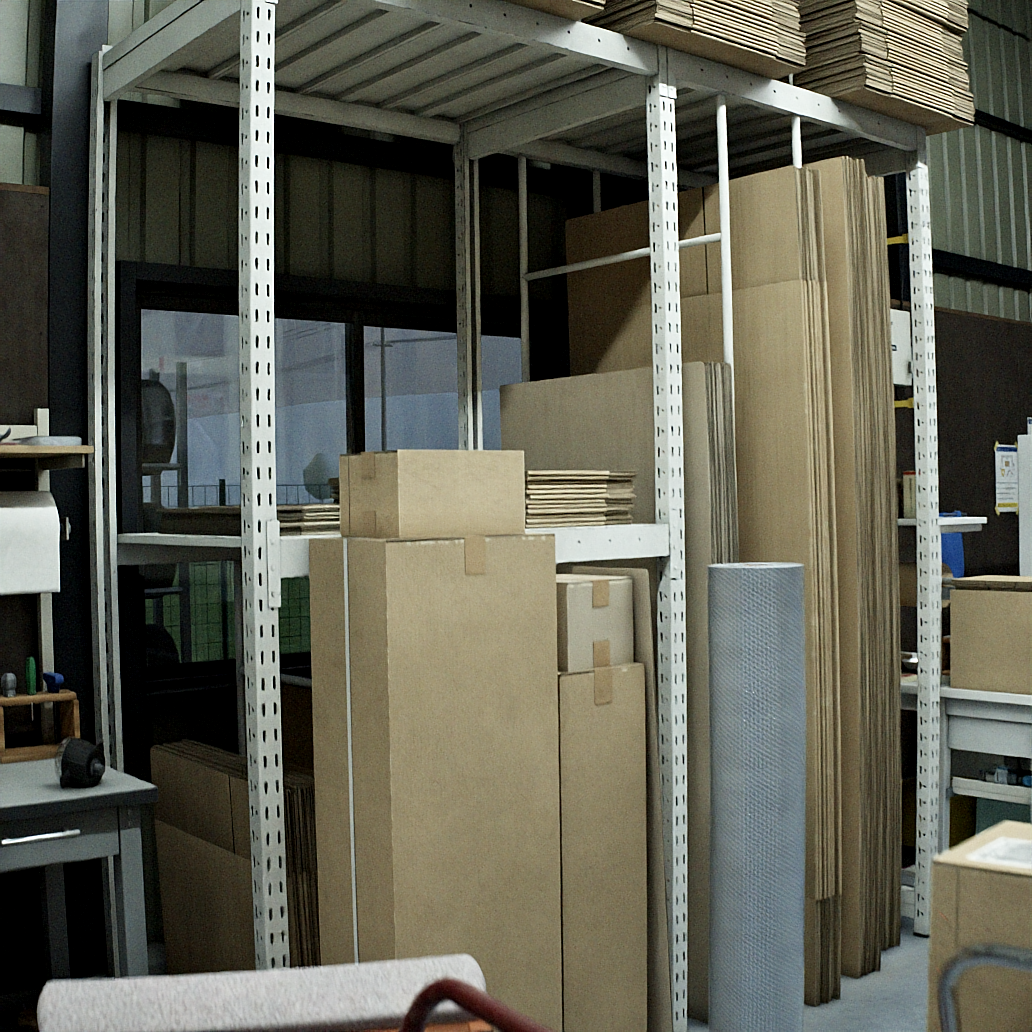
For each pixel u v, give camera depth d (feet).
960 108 13.309
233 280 11.815
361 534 8.701
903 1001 11.834
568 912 9.169
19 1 10.996
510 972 8.747
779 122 13.289
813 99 12.438
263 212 8.735
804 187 11.773
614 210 13.489
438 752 8.380
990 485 19.698
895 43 12.668
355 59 11.300
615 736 9.439
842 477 12.540
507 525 8.846
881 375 13.241
